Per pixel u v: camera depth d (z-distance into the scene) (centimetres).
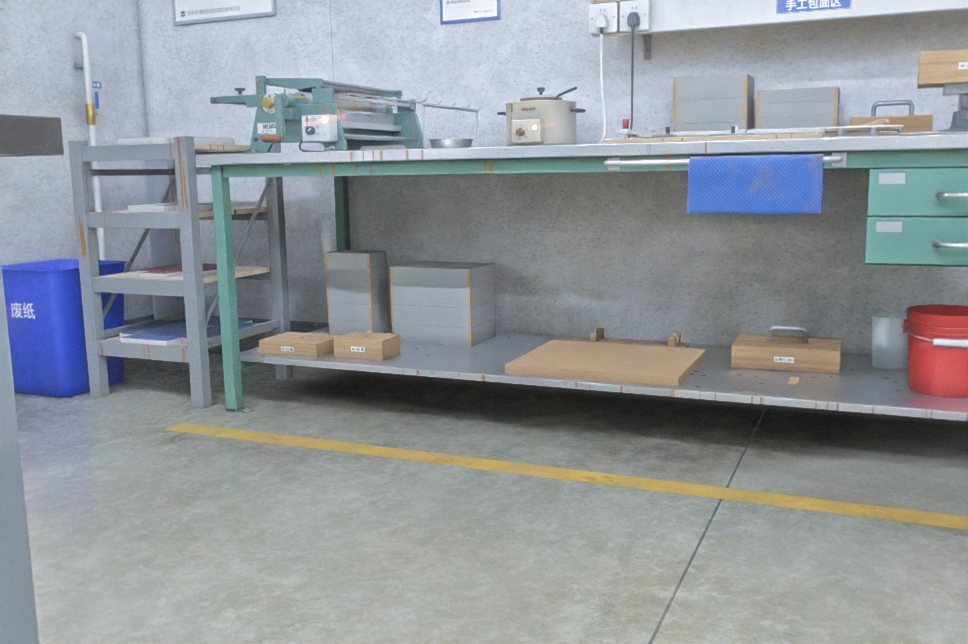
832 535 189.9
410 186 345.2
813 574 172.0
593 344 292.4
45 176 345.0
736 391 238.4
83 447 260.4
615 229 316.2
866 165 211.6
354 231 358.0
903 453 242.8
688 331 311.5
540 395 311.5
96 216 307.4
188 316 297.5
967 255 205.9
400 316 313.2
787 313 297.6
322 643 149.7
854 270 287.5
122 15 375.4
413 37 335.3
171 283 298.9
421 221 345.6
